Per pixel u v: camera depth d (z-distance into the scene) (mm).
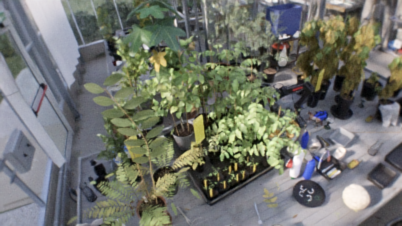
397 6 4556
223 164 1971
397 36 4822
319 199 1591
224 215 1601
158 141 1156
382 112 2051
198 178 1883
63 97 3792
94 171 1907
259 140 2085
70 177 2968
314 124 2233
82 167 2124
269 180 1788
